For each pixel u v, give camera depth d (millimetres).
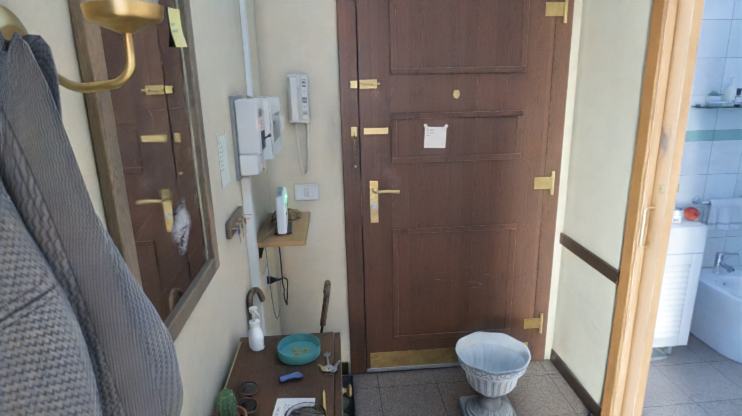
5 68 291
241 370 1282
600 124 2079
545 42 2200
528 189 2387
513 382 2096
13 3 489
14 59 288
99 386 371
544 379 2505
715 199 2695
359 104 2207
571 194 2369
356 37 2175
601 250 2116
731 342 2604
